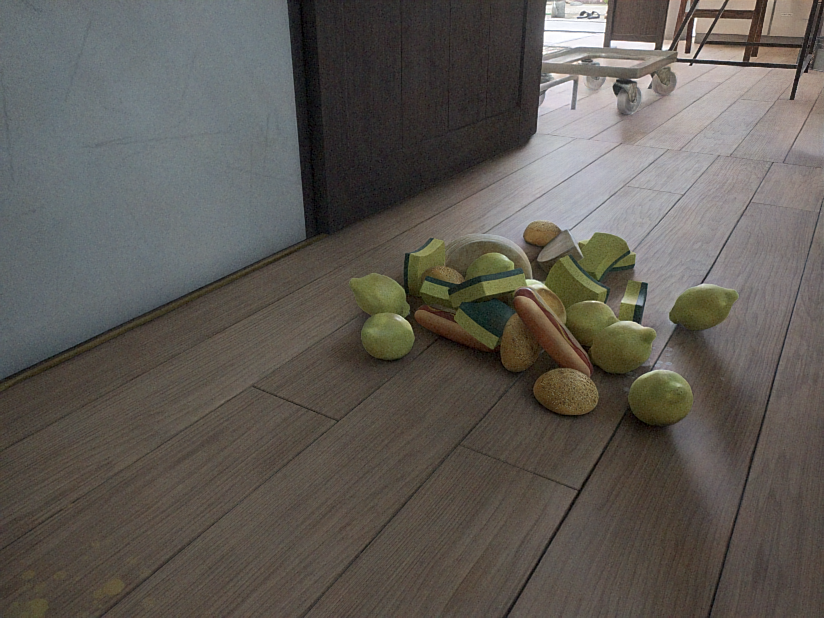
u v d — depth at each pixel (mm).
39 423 763
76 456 711
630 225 1354
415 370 863
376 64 1302
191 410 785
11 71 769
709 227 1343
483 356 894
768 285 1095
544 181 1639
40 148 818
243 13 1032
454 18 1505
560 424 760
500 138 1838
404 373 857
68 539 607
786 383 834
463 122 1656
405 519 628
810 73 3360
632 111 2406
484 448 722
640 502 648
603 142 2011
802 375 851
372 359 888
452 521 625
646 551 593
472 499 652
